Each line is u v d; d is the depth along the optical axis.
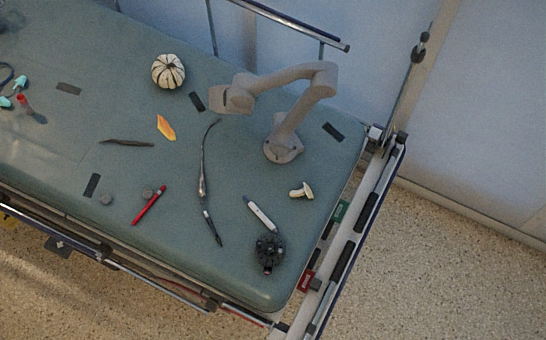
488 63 1.992
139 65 2.272
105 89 2.236
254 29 2.409
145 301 2.726
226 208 2.096
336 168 2.152
